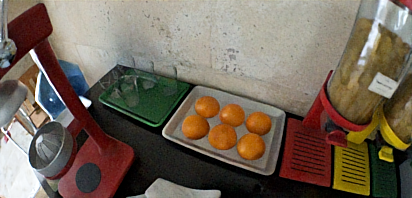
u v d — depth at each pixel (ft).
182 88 1.888
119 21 1.756
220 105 1.721
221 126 1.405
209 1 1.226
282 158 1.254
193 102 1.752
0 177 2.751
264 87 1.601
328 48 1.048
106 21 1.837
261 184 1.162
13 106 0.400
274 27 1.160
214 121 1.584
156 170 1.263
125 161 1.206
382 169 0.973
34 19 0.416
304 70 1.281
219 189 1.155
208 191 1.092
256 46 1.344
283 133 1.476
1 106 0.340
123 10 1.613
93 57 2.596
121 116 1.654
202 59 1.684
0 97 0.341
